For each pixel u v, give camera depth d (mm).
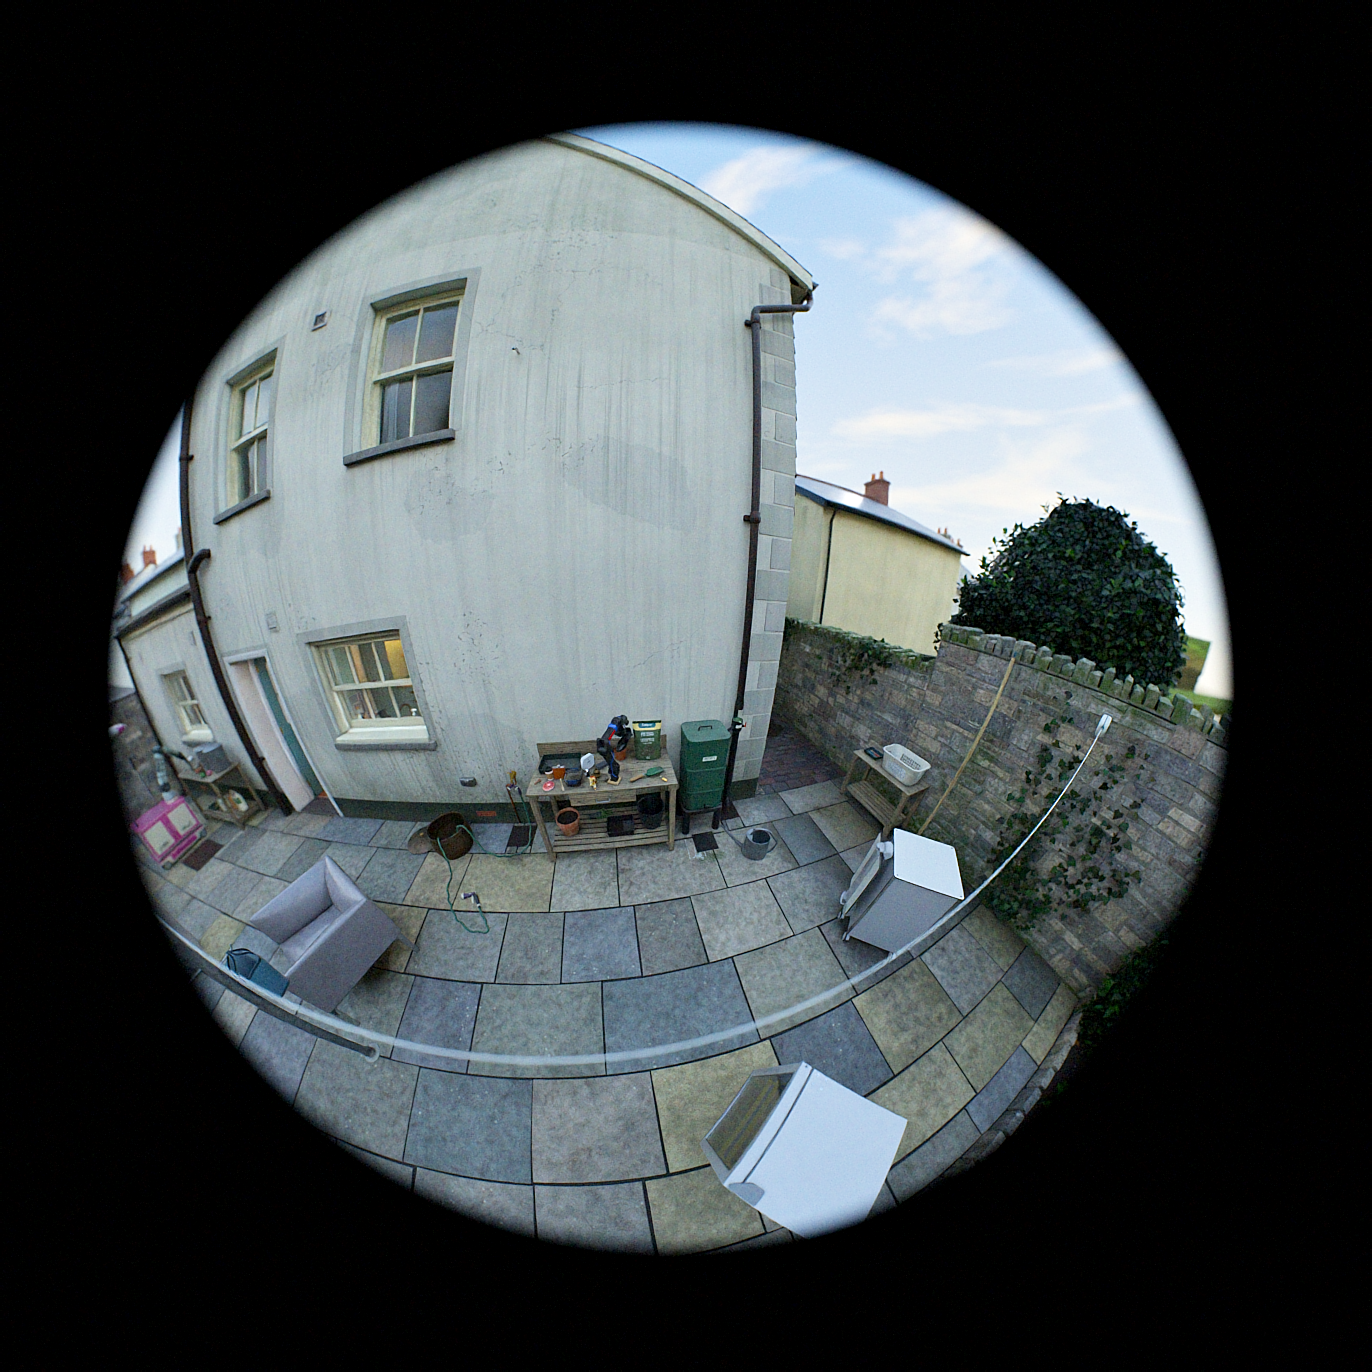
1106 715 723
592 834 2335
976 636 1741
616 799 2014
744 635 2212
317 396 791
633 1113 638
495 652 1939
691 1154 453
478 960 1293
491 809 2438
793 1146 271
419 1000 930
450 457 1354
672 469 1713
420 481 1357
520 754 2289
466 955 1301
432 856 1990
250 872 1036
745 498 1879
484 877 1921
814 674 4063
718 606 2163
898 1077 600
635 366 1362
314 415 849
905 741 2508
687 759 2270
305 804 2034
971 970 985
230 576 981
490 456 1426
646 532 1854
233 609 1084
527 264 822
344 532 1303
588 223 711
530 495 1596
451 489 1443
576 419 1454
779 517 1974
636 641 2139
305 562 1260
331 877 998
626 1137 524
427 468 1337
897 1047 752
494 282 840
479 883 1858
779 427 1689
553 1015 1079
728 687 2451
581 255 865
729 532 1960
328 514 1206
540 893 1879
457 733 2095
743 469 1790
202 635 910
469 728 2104
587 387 1373
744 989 1276
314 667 1579
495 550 1679
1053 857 972
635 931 1669
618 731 2089
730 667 2382
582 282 988
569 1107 629
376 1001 808
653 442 1615
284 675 1474
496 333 1050
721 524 1927
